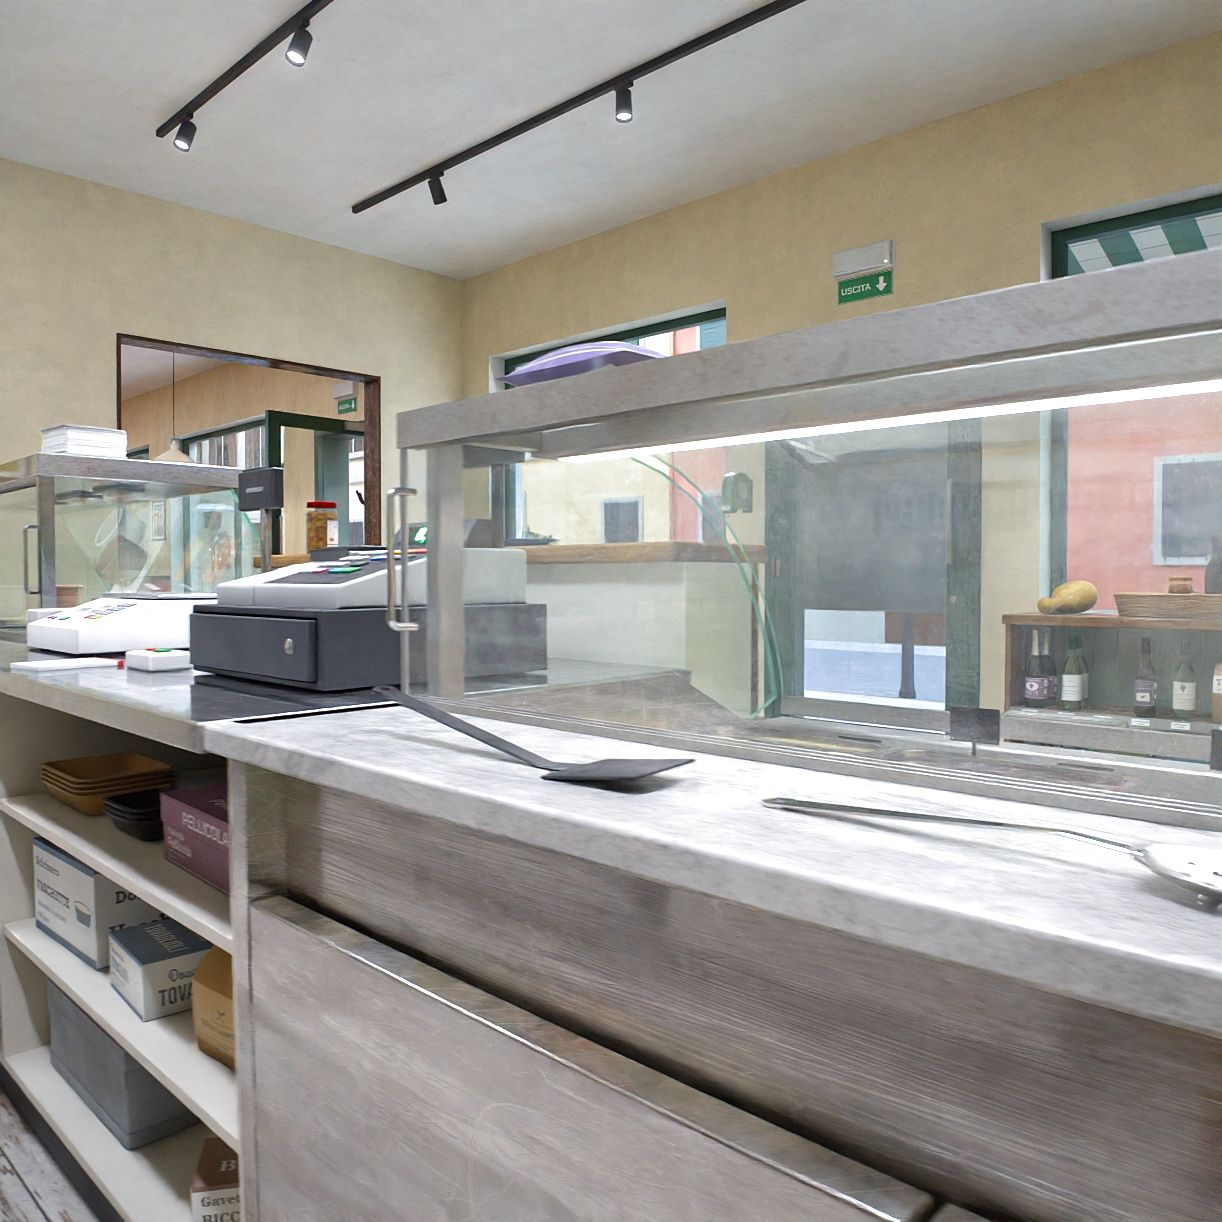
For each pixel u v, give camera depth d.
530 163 4.918
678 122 4.466
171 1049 1.305
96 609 2.035
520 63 3.937
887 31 3.685
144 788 1.674
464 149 4.749
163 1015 1.400
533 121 4.408
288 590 1.388
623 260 5.805
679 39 3.757
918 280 4.511
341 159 4.848
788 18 3.605
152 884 1.279
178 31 3.656
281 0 3.469
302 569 1.573
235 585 1.510
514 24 3.649
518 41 3.769
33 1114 1.756
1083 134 3.978
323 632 1.263
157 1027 1.369
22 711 1.792
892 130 4.530
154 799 1.594
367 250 6.232
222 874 1.244
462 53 3.855
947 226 4.404
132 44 3.738
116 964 1.476
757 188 5.124
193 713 1.087
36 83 4.017
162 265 5.343
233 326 5.657
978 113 4.285
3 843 1.771
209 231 5.533
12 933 1.726
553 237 6.014
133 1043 1.320
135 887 1.287
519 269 6.459
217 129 4.492
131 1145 1.484
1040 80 4.037
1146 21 3.571
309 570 1.469
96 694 1.260
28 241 4.841
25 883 1.799
